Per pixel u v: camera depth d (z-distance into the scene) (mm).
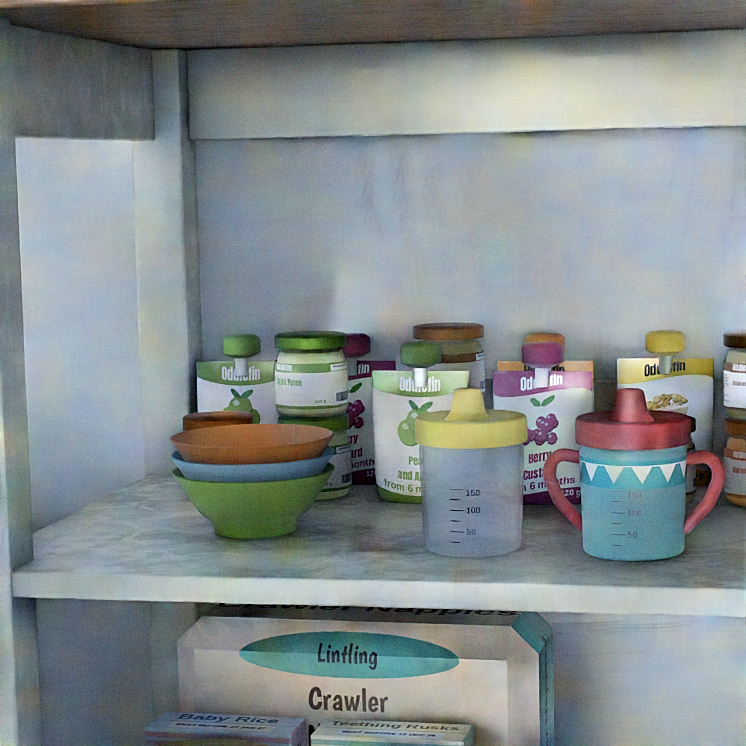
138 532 1375
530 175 1622
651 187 1601
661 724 1652
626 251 1611
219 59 1609
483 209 1634
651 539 1231
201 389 1582
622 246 1612
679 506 1241
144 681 1751
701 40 1522
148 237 1617
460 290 1646
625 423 1224
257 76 1603
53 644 1766
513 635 1474
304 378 1470
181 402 1628
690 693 1643
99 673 1759
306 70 1594
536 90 1555
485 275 1640
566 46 1545
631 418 1231
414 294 1655
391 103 1581
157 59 1598
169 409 1631
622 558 1234
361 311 1667
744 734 1637
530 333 1637
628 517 1229
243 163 1674
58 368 1734
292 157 1664
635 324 1617
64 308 1726
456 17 1335
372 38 1531
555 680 1667
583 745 1669
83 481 1741
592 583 1174
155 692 1663
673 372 1516
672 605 1158
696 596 1155
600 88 1543
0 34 1230
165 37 1465
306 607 1557
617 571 1206
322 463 1345
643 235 1607
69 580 1241
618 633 1651
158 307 1622
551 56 1549
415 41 1572
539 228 1625
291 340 1471
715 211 1592
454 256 1644
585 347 1628
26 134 1329
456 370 1520
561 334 1631
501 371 1458
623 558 1234
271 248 1678
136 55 1557
